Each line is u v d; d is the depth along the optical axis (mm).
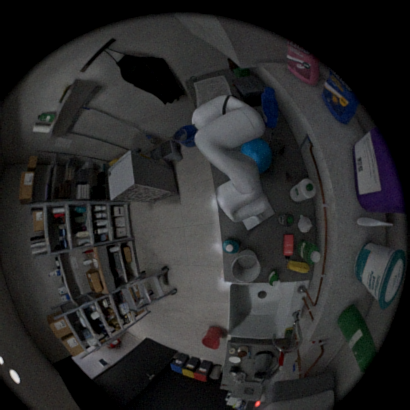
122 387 1339
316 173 374
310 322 426
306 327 454
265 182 618
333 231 147
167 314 2462
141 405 1087
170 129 1518
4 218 646
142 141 1709
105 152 1716
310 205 494
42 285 1204
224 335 1873
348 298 108
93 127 1037
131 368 1929
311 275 529
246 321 1022
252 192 322
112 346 2829
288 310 657
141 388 1405
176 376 1989
